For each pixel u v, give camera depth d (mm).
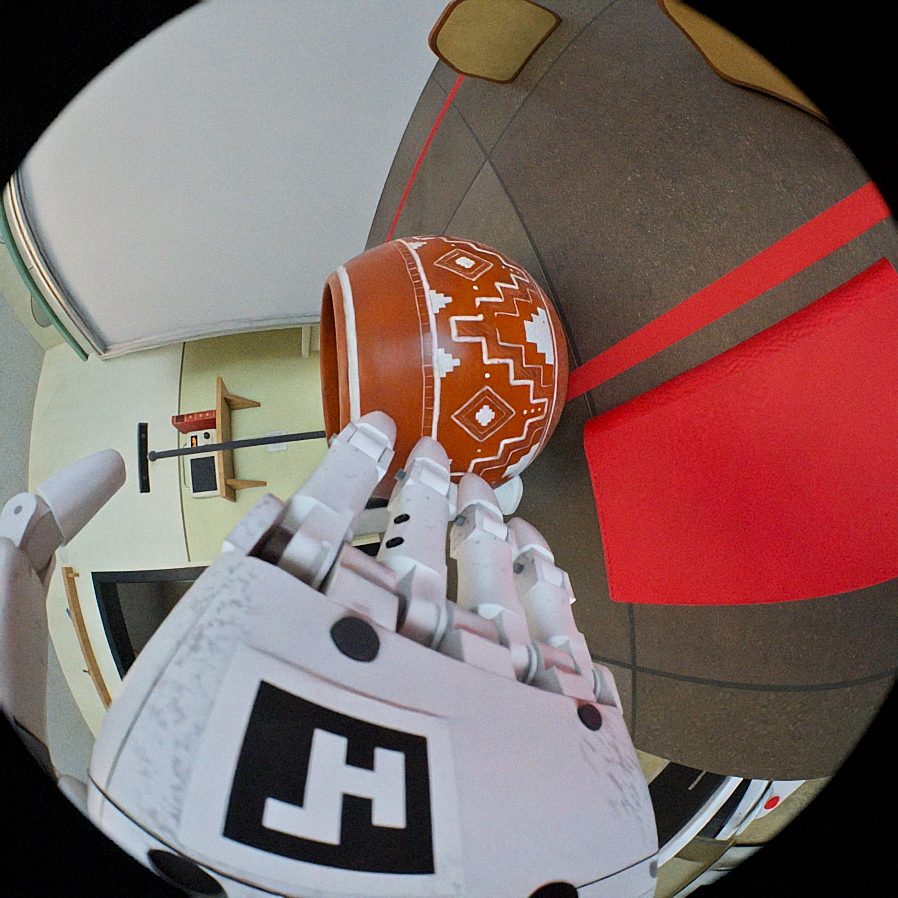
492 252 167
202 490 1127
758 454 87
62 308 387
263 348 1456
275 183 448
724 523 102
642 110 96
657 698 148
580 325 196
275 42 151
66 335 701
